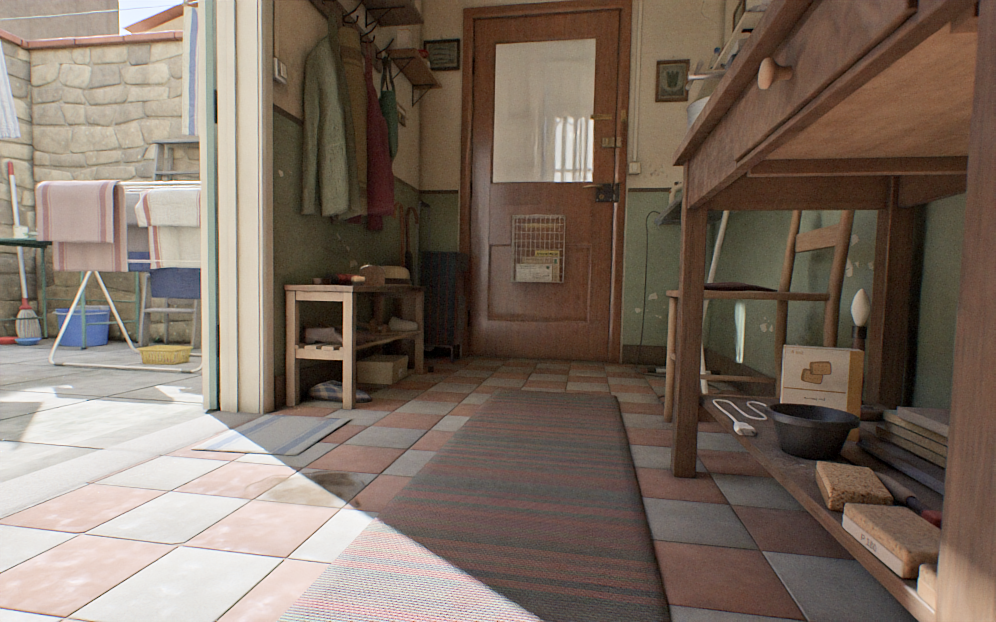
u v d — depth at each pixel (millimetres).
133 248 2944
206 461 1315
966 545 306
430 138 3371
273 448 1412
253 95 1733
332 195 2047
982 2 307
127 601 736
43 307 3865
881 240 1190
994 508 286
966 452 308
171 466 1274
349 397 1884
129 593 755
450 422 1744
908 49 416
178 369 2571
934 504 642
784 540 961
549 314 3310
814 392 932
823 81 514
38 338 3564
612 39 3147
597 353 3264
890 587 481
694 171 1164
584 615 716
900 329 1171
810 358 932
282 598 751
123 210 2602
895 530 506
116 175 3786
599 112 3183
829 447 788
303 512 1034
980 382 299
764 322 2186
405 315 2834
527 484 1191
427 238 3410
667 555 897
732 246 2706
